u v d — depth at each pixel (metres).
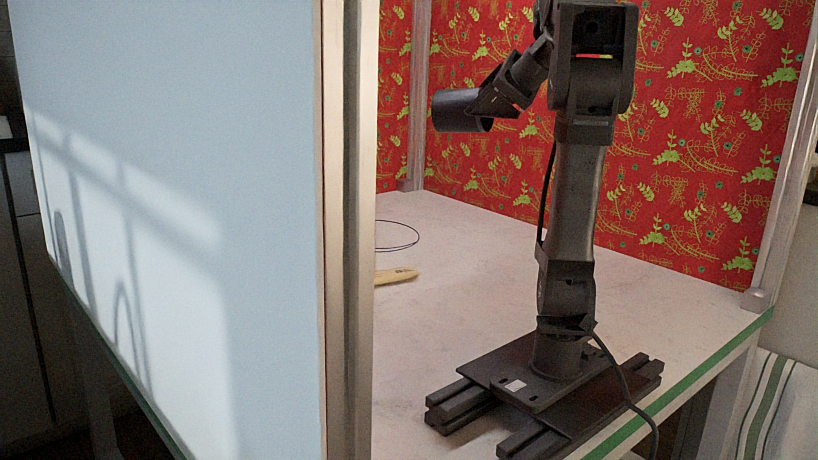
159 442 1.707
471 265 1.250
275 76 0.343
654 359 0.828
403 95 1.732
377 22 0.331
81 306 1.041
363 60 0.331
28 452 1.636
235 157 0.405
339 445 0.403
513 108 0.978
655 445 0.674
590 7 0.643
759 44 1.050
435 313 1.031
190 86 0.444
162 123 0.508
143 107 0.540
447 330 0.974
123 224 0.676
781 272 1.083
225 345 0.491
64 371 1.579
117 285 0.759
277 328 0.405
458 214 1.597
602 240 1.382
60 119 0.849
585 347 0.824
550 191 1.470
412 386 0.816
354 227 0.364
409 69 1.721
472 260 1.278
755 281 1.097
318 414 0.383
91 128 0.711
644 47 1.216
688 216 1.213
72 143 0.814
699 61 1.137
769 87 1.051
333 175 0.339
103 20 0.591
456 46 1.618
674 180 1.222
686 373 0.869
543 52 0.902
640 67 1.231
